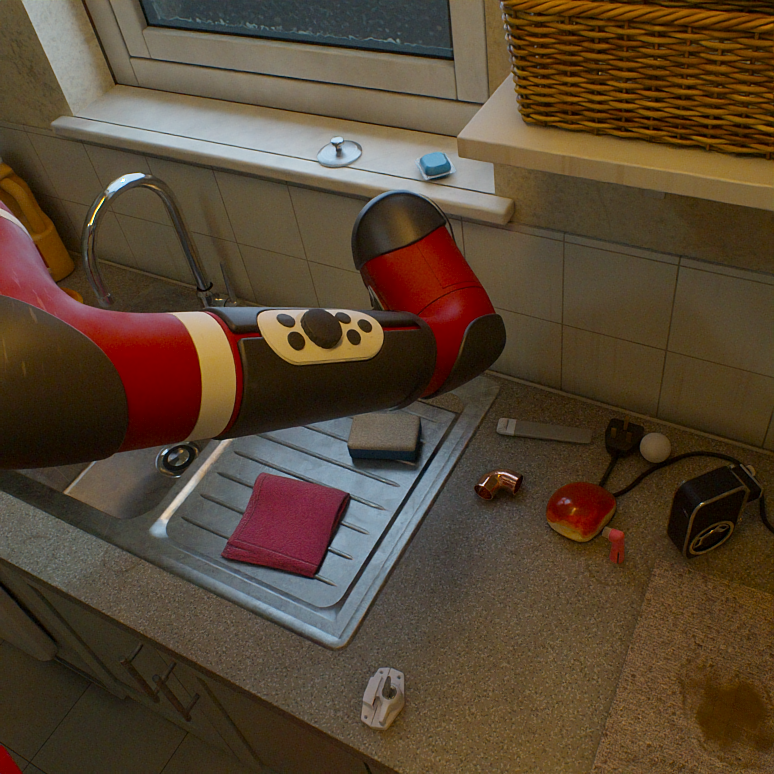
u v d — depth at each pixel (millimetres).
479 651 1024
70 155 1519
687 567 1061
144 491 1498
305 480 1250
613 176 687
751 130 632
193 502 1253
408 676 1015
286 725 1253
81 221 1664
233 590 1130
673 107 685
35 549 1230
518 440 1241
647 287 1075
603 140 701
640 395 1221
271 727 1358
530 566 1094
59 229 1731
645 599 1029
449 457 1234
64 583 1181
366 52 1203
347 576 1128
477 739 952
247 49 1294
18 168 1641
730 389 1126
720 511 1007
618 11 605
